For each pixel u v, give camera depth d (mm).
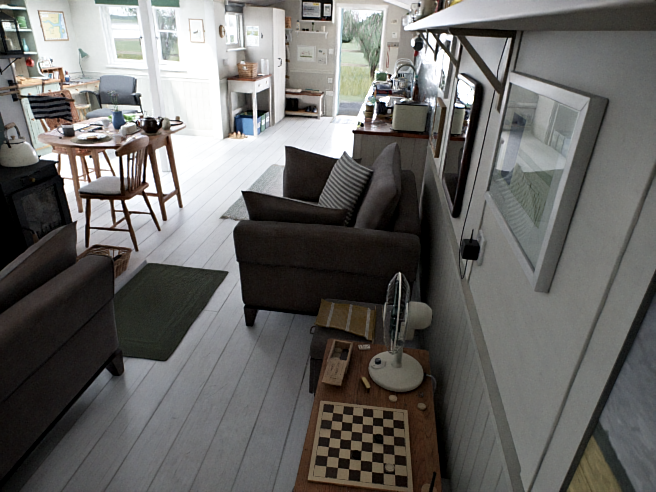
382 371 1620
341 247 2196
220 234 3681
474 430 1167
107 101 5615
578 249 690
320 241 2195
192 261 3248
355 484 1243
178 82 6465
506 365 982
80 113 6206
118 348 2351
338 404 1504
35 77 5511
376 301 2375
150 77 4661
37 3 5662
